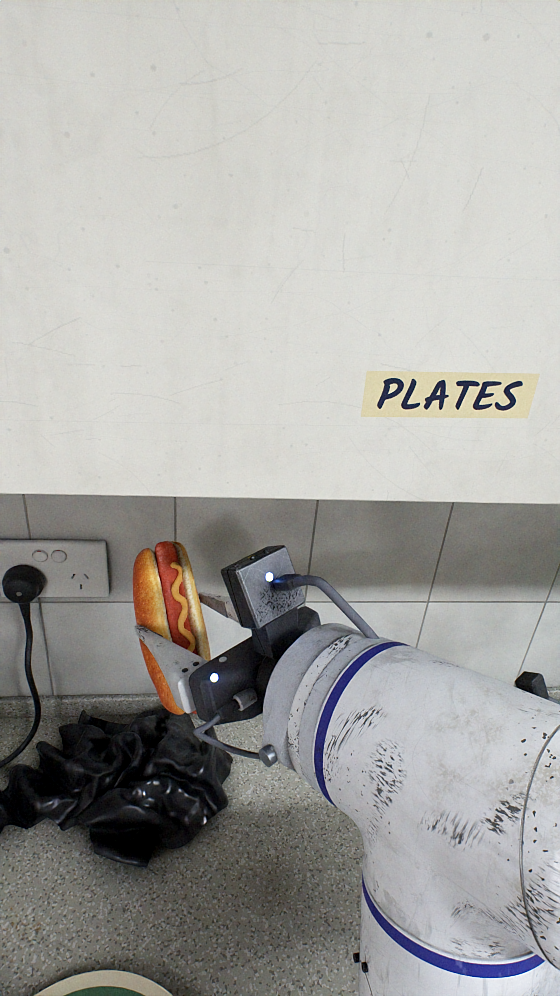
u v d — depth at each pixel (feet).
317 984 1.863
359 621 1.221
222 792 2.281
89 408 0.900
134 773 2.255
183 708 1.427
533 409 0.967
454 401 0.946
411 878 0.961
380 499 1.026
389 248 0.825
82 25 0.679
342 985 1.866
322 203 0.790
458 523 2.302
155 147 0.742
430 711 0.992
